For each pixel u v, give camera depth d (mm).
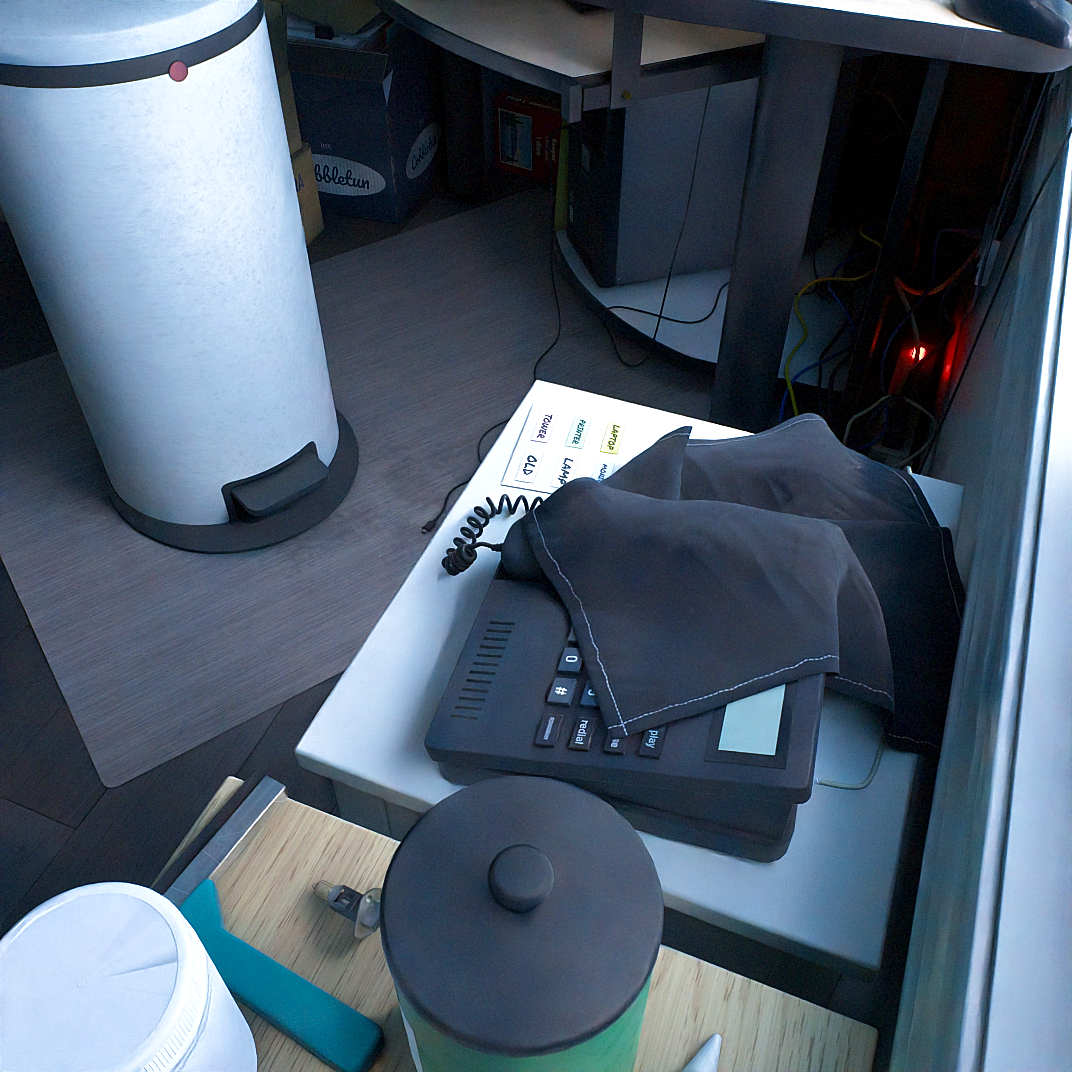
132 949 386
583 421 822
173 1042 370
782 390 1594
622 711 560
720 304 1724
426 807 601
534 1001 352
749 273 1176
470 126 2032
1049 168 939
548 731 564
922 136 1260
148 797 1214
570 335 1834
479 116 2032
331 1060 460
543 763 556
